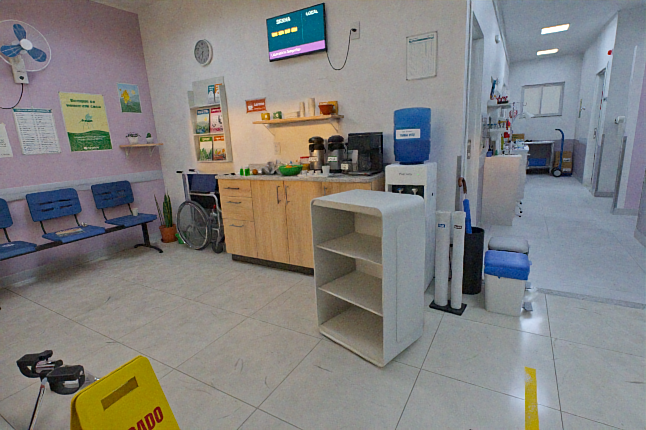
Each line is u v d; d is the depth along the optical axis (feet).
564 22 17.631
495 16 13.840
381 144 8.962
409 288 5.895
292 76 10.282
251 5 10.474
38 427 4.961
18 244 9.622
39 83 10.676
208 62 11.795
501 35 17.025
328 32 9.396
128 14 12.893
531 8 15.244
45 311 8.540
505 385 5.284
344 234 7.084
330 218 6.735
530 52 24.472
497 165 13.452
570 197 18.361
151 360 6.367
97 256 12.491
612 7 15.698
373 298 6.152
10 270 10.368
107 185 12.423
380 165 8.915
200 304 8.469
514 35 19.642
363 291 6.447
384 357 5.653
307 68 9.966
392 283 5.528
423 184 7.768
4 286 10.248
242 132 11.780
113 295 9.253
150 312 8.200
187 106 12.896
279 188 9.527
